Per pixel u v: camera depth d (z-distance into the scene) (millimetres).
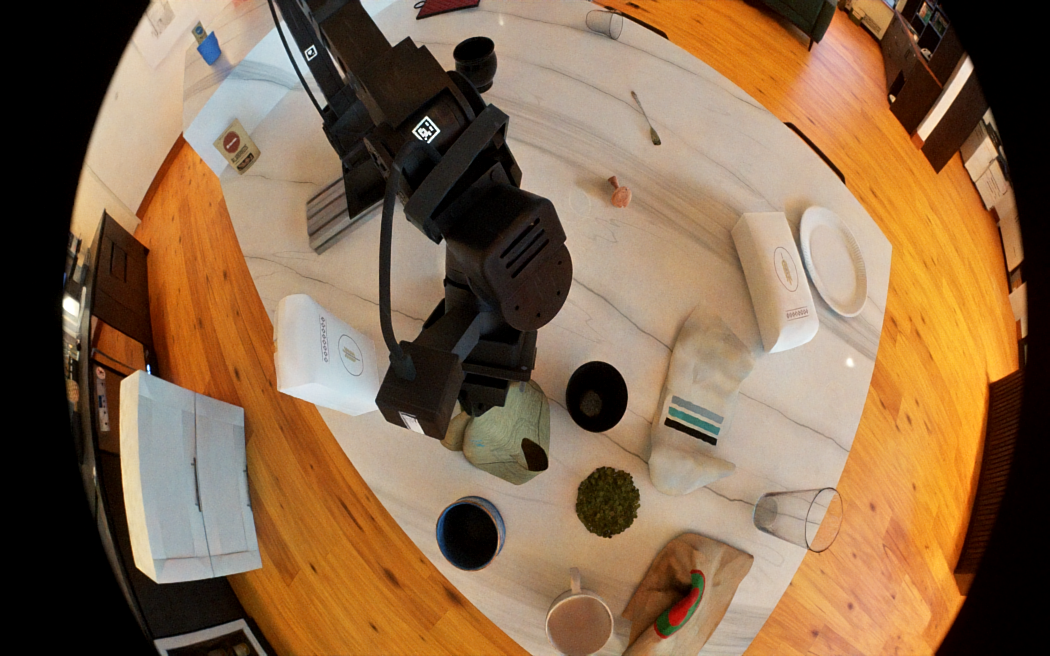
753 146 657
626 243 592
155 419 714
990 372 1169
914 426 1207
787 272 492
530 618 434
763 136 668
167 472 716
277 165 698
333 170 670
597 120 672
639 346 543
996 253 1563
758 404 509
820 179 638
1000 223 1593
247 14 753
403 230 614
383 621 1118
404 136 194
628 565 453
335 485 1287
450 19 822
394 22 848
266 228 642
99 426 551
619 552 460
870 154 1776
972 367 1229
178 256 1716
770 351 499
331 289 588
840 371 514
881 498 1129
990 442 902
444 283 283
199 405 1029
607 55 740
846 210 615
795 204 615
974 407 1131
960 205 1727
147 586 434
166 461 727
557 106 686
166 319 1560
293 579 1144
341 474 1301
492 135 210
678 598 414
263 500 1249
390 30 834
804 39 2209
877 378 1316
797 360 525
